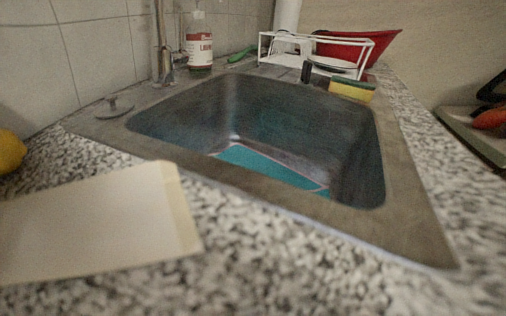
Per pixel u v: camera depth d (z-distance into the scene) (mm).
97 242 150
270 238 154
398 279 118
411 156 219
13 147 214
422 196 168
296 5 664
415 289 113
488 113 557
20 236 157
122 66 407
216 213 174
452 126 647
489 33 652
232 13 637
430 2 664
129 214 170
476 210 158
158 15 317
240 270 137
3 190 210
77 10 282
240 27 717
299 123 476
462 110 706
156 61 371
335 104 401
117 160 234
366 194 239
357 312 107
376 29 744
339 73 487
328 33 634
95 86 377
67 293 126
